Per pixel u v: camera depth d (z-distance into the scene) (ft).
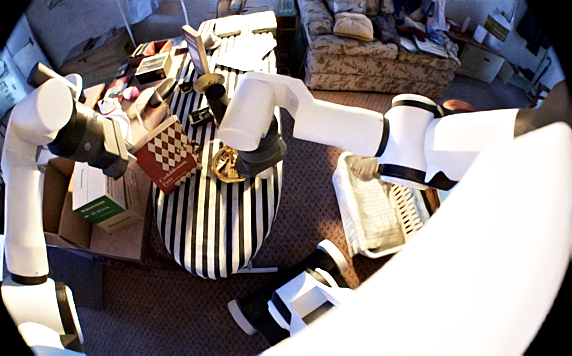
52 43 5.532
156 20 6.413
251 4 6.437
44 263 0.570
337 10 4.952
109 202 1.641
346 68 5.418
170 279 3.982
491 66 6.005
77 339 0.470
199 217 1.913
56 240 1.586
